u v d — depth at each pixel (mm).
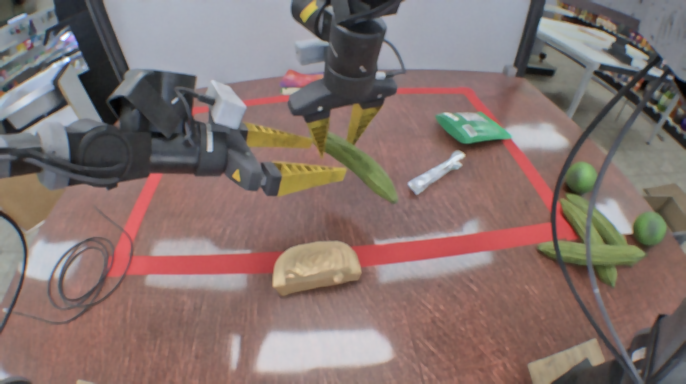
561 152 603
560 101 2282
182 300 377
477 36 841
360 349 333
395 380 303
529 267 398
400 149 610
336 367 317
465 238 444
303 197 518
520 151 603
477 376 296
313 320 361
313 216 487
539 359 299
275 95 810
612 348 160
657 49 77
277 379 306
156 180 566
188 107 233
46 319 324
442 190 522
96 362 294
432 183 535
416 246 439
